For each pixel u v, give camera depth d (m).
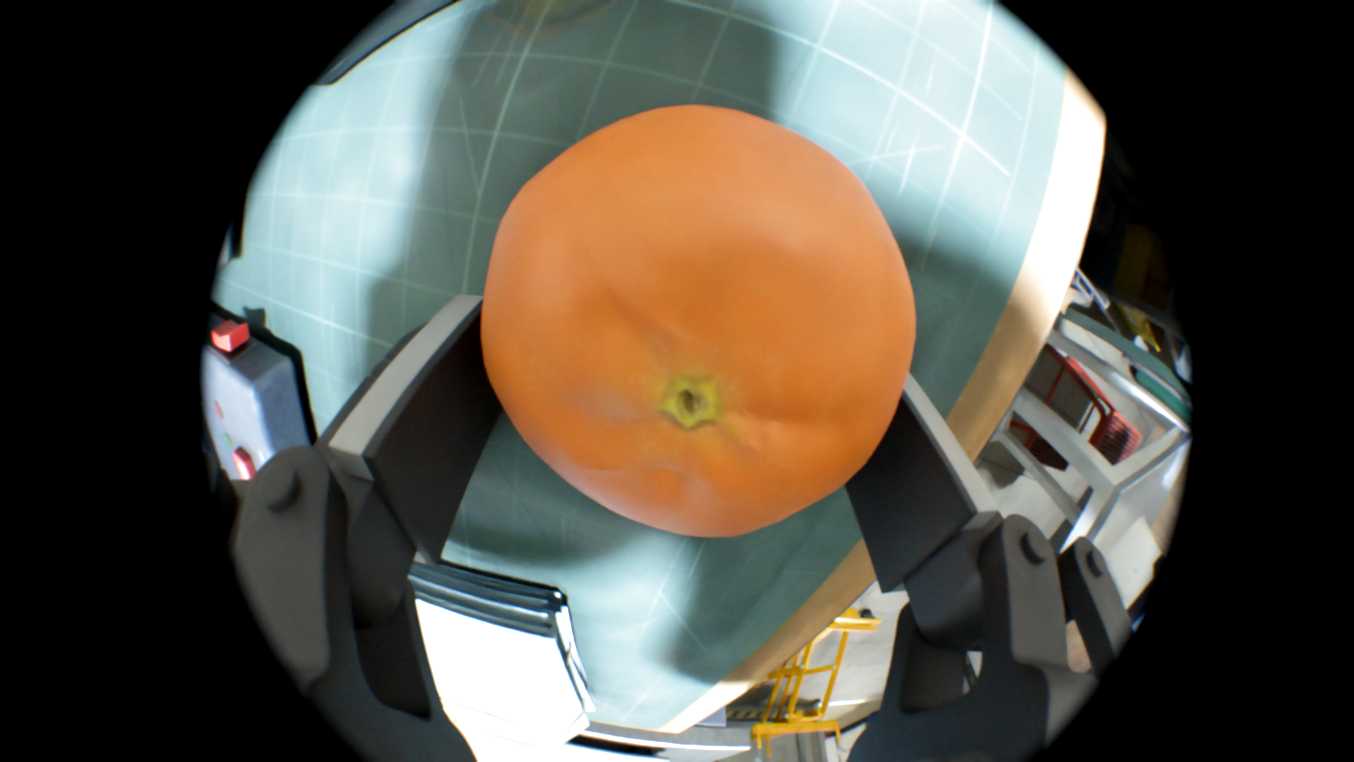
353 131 0.054
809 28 0.052
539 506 0.111
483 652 0.105
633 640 0.152
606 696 0.197
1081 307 0.886
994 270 0.076
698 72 0.059
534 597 0.128
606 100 0.061
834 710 2.586
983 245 0.074
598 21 0.051
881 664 2.051
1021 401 0.444
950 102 0.057
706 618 0.141
